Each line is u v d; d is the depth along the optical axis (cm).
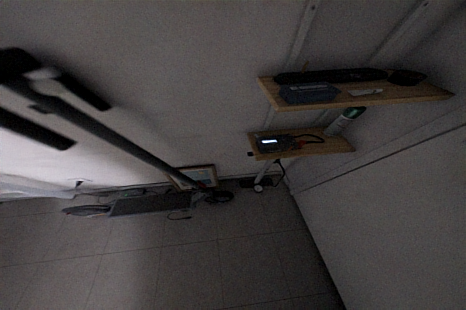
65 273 77.6
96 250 84.3
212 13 23.5
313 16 24.6
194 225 92.4
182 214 96.9
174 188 109.5
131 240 87.4
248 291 72.2
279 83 29.8
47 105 24.8
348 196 56.5
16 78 21.4
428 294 36.8
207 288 73.1
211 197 82.5
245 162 87.2
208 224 92.7
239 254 82.1
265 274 76.3
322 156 67.4
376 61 33.6
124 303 70.0
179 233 89.5
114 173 80.8
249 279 75.1
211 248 84.2
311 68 34.5
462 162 28.6
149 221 94.3
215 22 24.6
